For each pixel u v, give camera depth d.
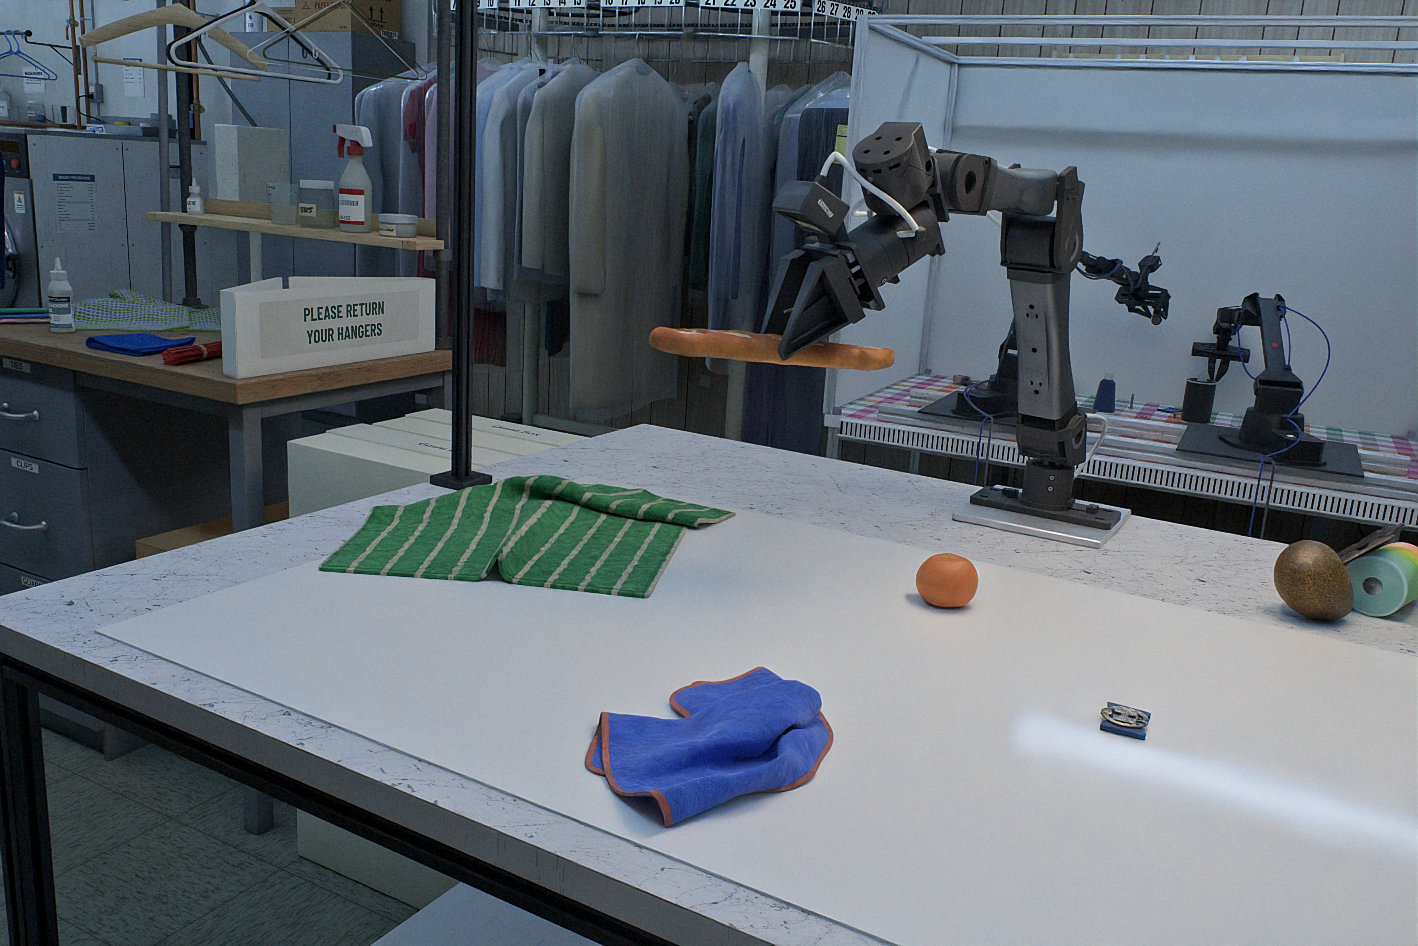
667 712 0.950
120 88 6.496
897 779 0.866
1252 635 1.205
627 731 0.897
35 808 1.128
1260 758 0.936
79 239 5.116
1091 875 0.759
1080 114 3.450
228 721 0.898
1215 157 3.316
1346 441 3.120
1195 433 2.850
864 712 0.973
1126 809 0.845
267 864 2.186
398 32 5.390
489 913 1.719
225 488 2.653
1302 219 3.252
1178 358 3.461
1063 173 1.348
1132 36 3.980
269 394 2.076
